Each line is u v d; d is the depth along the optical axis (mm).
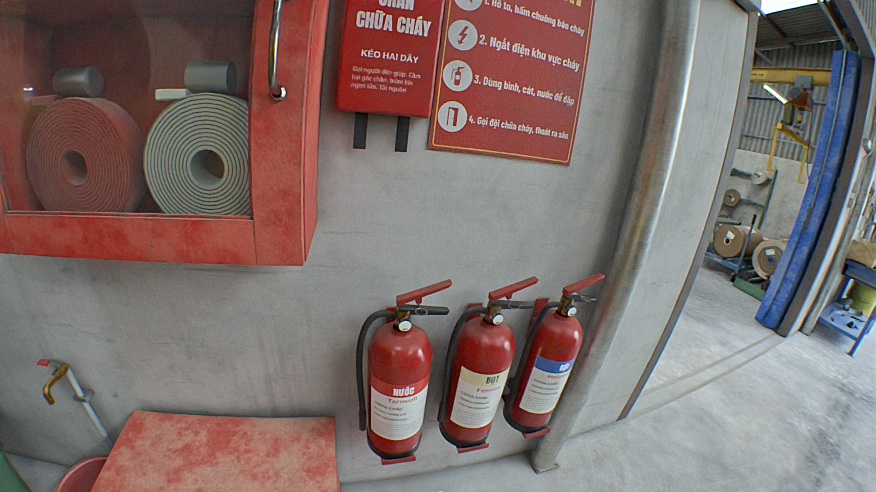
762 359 1796
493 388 714
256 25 327
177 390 678
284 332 707
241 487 545
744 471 978
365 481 993
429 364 671
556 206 788
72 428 614
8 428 533
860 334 1678
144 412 635
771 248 2858
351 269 699
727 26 750
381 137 620
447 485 1019
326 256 673
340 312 728
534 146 709
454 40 584
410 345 639
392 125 618
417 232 711
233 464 592
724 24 744
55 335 528
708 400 1451
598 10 637
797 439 1077
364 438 905
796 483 844
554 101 684
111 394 624
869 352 1746
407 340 647
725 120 874
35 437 577
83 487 534
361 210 660
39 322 504
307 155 438
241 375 715
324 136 589
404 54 538
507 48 615
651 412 1396
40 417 567
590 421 1259
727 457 1070
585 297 760
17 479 403
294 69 359
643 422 1335
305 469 630
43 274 481
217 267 612
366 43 514
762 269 2955
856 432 999
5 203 276
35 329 503
